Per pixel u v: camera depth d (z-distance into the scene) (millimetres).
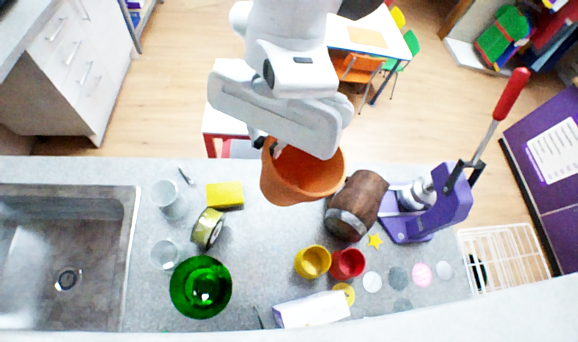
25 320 586
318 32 236
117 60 1671
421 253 719
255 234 664
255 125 349
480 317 180
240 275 611
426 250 727
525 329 181
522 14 2317
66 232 712
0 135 1263
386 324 167
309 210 721
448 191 553
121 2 1612
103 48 1471
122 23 1677
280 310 447
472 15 2758
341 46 1596
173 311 544
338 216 608
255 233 666
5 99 1106
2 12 866
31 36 867
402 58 1687
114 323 505
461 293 683
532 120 2002
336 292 477
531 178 2018
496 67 2778
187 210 658
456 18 2816
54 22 1023
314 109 293
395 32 1833
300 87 224
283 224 690
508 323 181
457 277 703
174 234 624
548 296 199
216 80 322
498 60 2738
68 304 628
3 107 1154
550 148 1852
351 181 675
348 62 1676
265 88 308
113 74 1635
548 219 1844
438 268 702
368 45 1656
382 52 1660
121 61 1732
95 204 661
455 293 680
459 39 3098
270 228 679
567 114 1713
